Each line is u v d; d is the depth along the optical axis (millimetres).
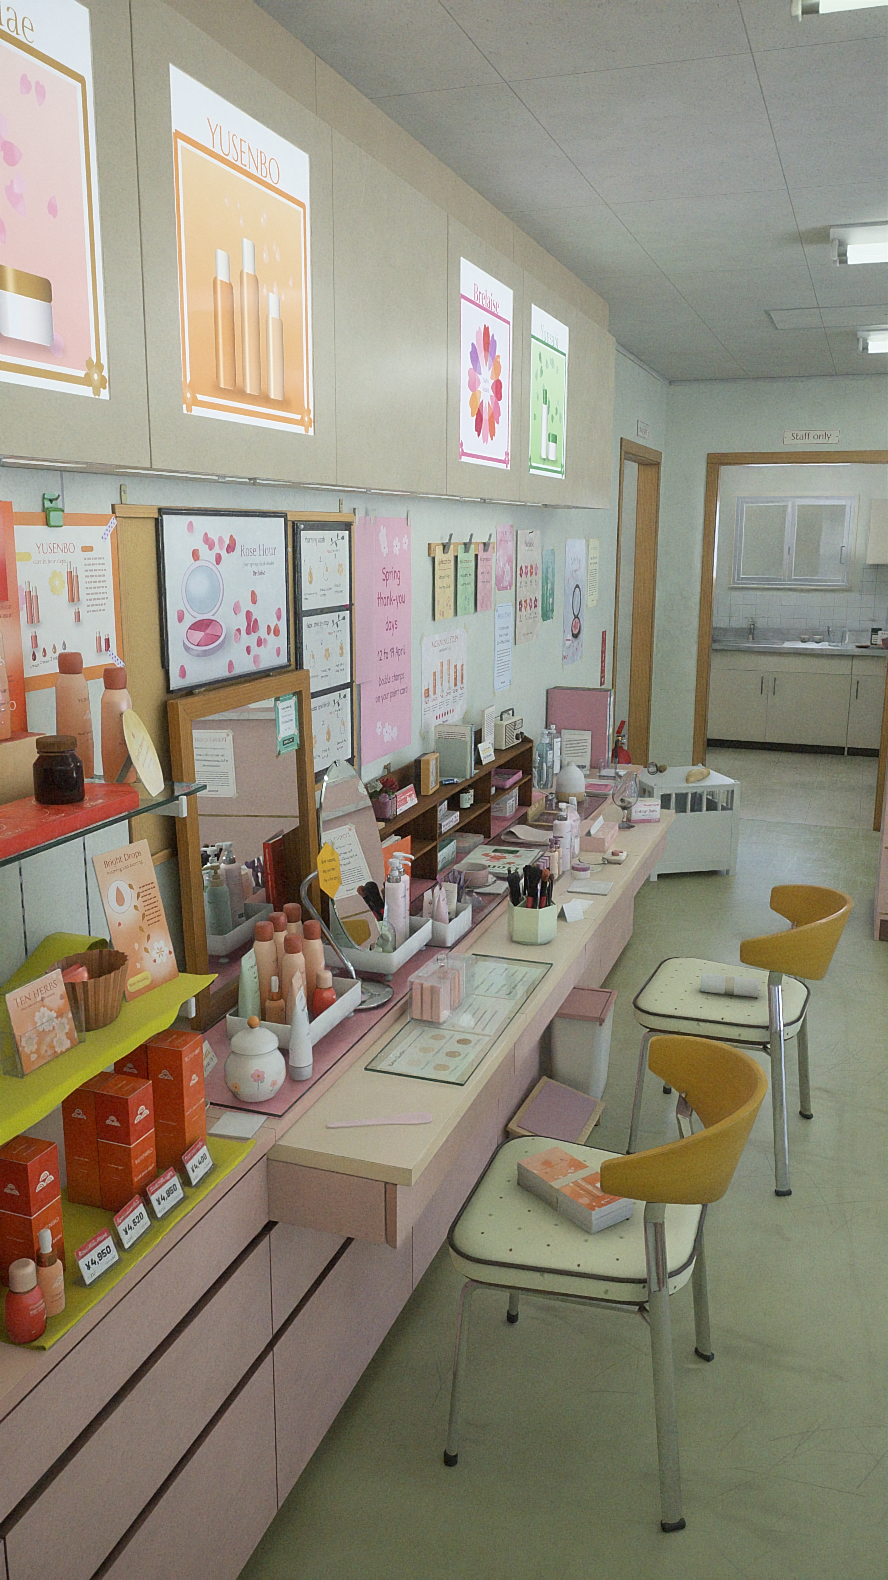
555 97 2339
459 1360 2131
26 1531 1360
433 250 2657
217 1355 1764
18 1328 1351
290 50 2043
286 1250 1964
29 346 1446
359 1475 2150
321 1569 1955
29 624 1754
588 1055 3473
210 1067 2042
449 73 2219
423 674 3375
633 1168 1909
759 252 3623
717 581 9652
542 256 3574
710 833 5846
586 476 4191
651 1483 2135
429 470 2738
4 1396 1281
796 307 4503
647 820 3923
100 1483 1495
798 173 2824
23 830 1380
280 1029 2064
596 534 5319
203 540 2182
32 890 1816
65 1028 1546
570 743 4596
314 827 2642
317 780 2728
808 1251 2828
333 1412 2213
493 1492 2113
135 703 2039
